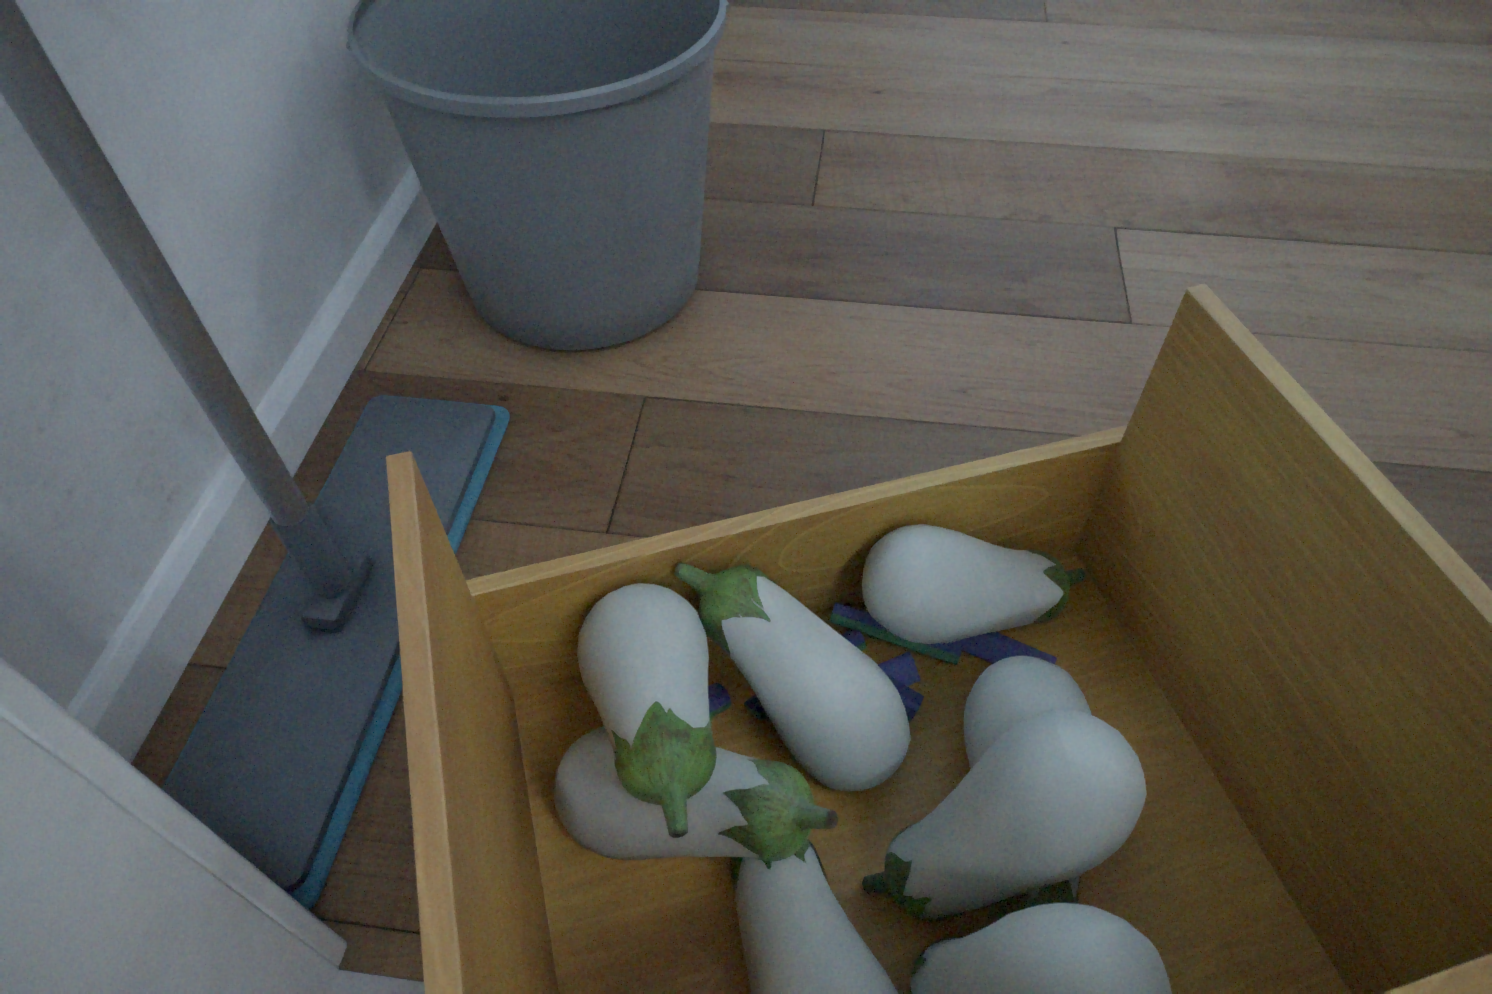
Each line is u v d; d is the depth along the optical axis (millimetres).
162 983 397
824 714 552
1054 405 832
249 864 452
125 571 630
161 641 650
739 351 879
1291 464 480
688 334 895
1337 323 897
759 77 1193
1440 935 455
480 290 852
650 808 517
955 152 1083
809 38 1255
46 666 573
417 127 714
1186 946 542
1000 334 891
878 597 591
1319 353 871
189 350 498
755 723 629
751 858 528
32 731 318
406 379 859
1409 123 1112
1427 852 451
